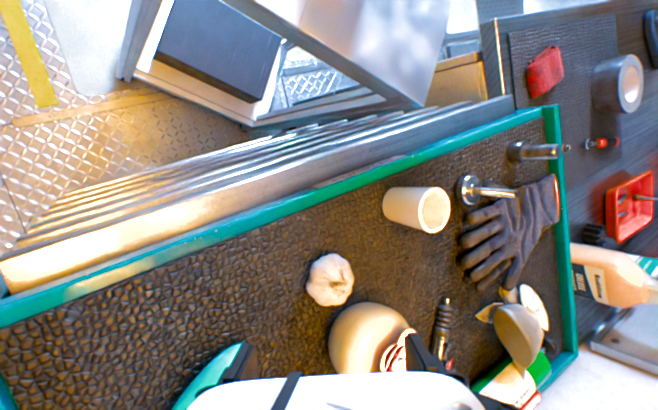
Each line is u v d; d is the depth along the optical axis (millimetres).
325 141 616
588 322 742
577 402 602
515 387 521
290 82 1438
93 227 330
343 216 410
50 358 282
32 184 1057
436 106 742
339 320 388
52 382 284
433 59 630
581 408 591
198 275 334
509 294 566
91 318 294
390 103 659
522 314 511
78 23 1080
